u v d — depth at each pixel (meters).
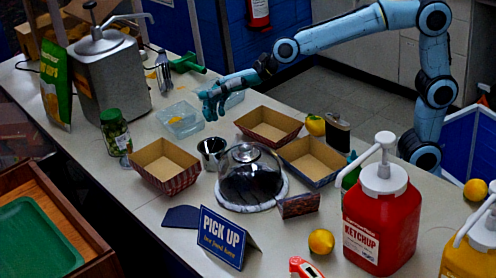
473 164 2.390
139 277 1.910
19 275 1.247
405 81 3.517
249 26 3.472
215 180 1.510
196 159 1.477
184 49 3.976
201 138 1.694
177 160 1.540
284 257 1.239
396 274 1.150
